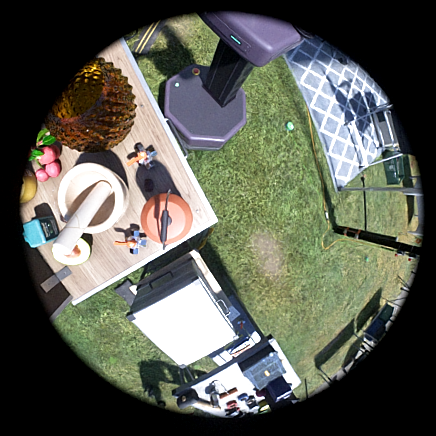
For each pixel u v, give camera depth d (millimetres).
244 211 1248
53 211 290
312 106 1321
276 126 1236
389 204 2008
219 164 1132
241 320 1003
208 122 833
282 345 1665
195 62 973
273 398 541
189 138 824
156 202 226
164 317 497
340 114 1450
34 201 270
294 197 1379
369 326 2173
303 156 1356
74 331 944
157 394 1241
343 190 1476
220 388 548
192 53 942
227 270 1274
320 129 1381
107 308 1019
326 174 1474
